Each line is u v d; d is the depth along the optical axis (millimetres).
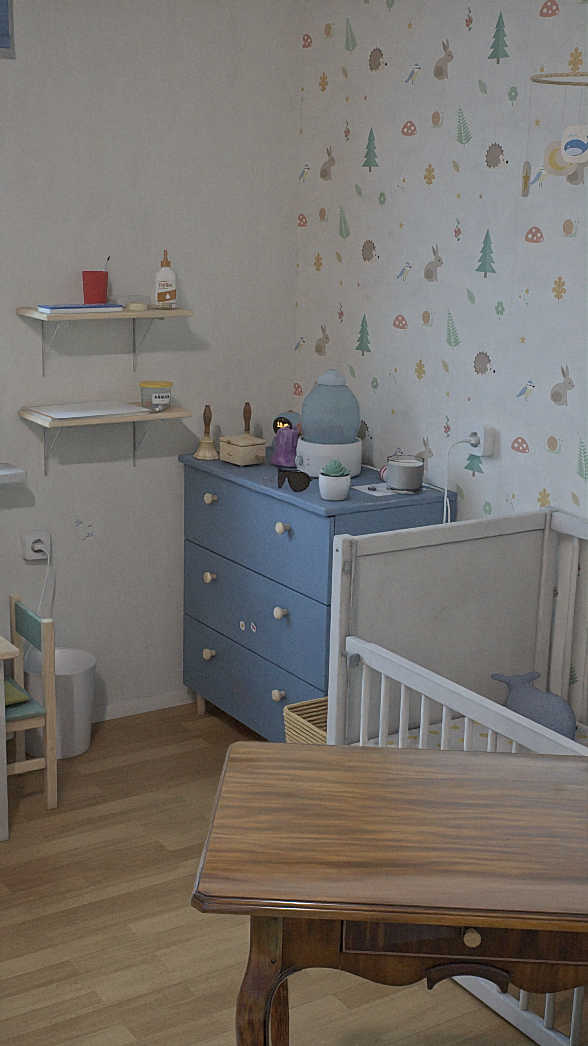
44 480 3960
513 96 3369
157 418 3865
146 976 2877
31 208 3761
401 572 3142
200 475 4049
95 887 3235
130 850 3419
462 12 3493
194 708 4359
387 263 3876
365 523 3553
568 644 3355
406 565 3146
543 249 3340
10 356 3821
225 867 1791
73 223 3837
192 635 4207
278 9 4042
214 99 3992
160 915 3119
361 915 1707
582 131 2595
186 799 3712
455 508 3713
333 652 3095
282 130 4138
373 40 3817
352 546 3019
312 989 2847
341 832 1897
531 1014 2672
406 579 3155
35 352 3859
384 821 1934
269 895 1723
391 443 3954
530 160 3344
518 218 3402
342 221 4038
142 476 4134
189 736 4136
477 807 1986
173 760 3961
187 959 2945
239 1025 1803
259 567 3815
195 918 3110
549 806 1995
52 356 3890
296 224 4237
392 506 3585
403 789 2039
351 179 3977
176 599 4296
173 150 3956
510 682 3297
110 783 3798
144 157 3911
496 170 3451
